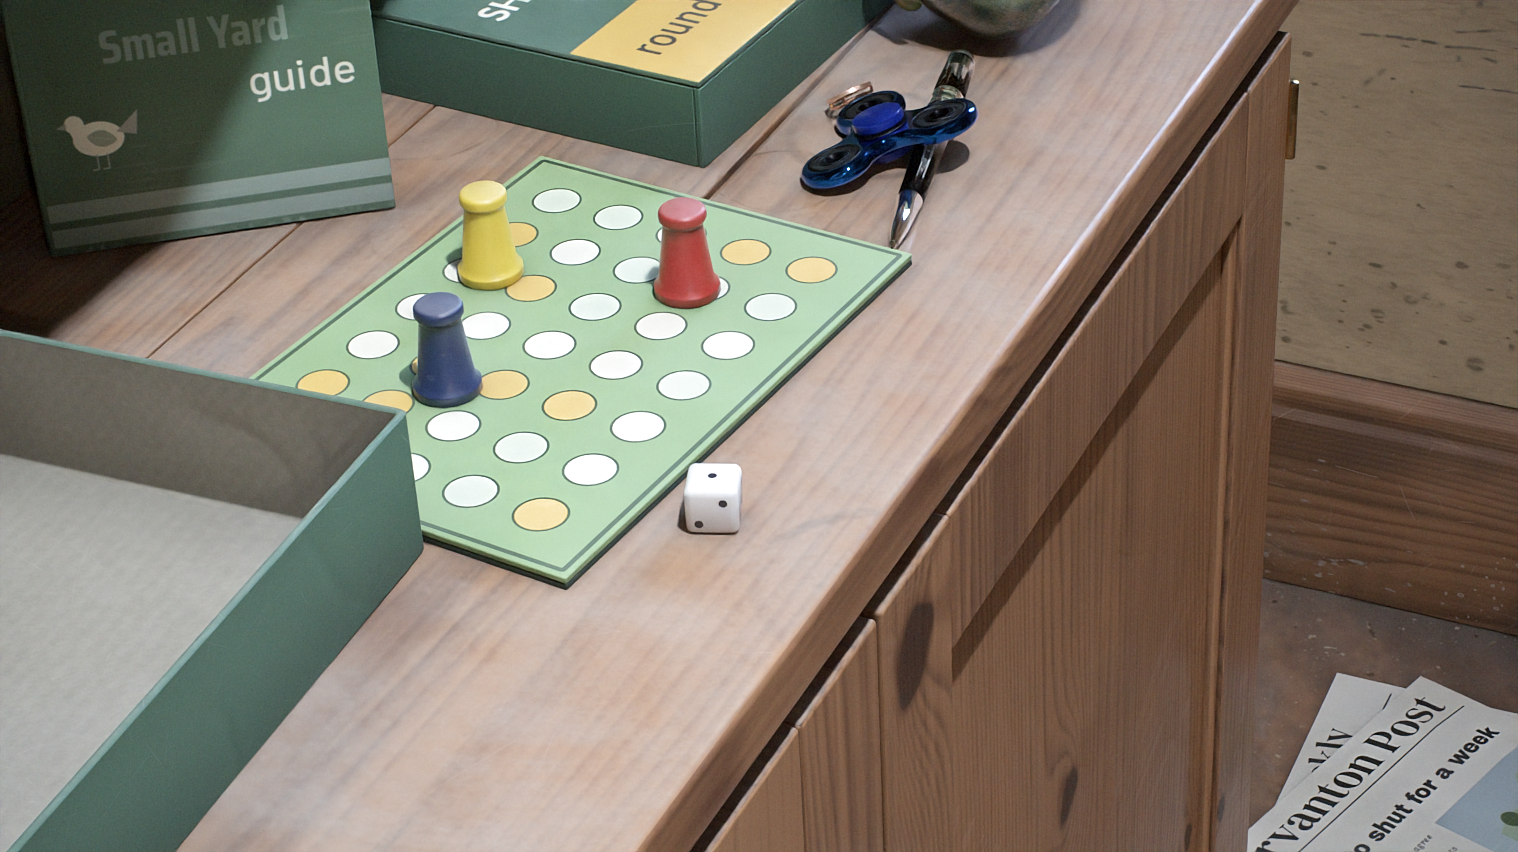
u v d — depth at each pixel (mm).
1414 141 2065
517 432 1064
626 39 1235
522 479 1040
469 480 1041
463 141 1252
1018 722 1244
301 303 1152
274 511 1032
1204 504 1449
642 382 1086
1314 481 2223
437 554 1015
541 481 1038
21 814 910
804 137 1242
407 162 1240
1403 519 2206
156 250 1190
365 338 1120
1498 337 2116
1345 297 2153
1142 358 1272
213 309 1151
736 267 1149
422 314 1063
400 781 919
